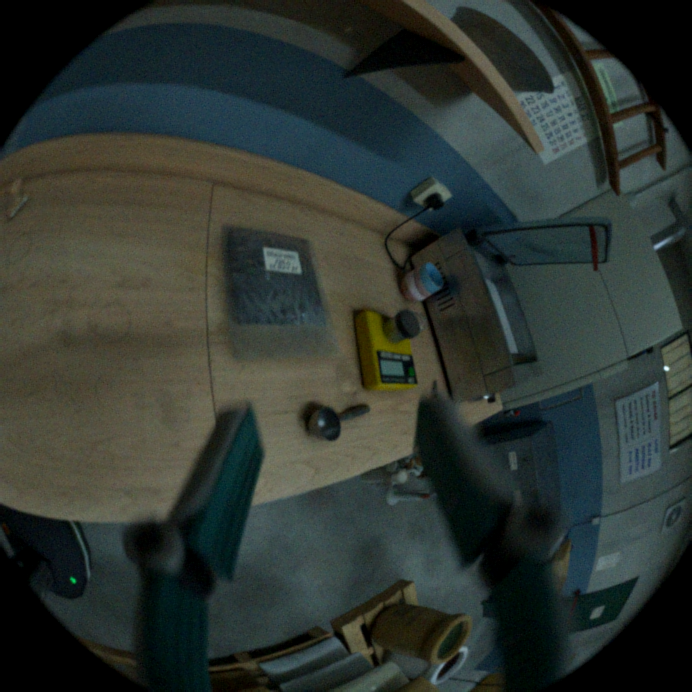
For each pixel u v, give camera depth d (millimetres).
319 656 709
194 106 311
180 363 362
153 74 195
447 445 75
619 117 210
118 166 334
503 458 1926
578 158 495
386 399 595
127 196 355
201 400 365
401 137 497
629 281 609
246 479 81
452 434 78
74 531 446
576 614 1048
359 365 578
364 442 521
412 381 595
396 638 853
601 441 1658
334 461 467
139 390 310
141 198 375
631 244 575
